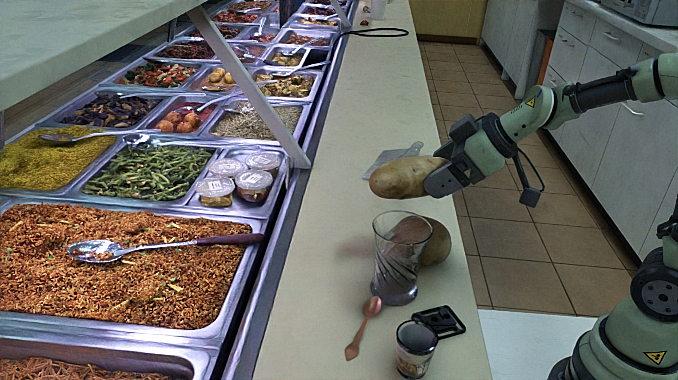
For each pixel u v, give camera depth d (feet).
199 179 3.743
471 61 16.147
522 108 2.163
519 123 2.166
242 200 3.622
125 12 1.828
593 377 2.235
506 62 14.202
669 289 1.949
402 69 5.600
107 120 4.703
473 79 14.453
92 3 1.939
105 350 2.335
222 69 6.099
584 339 2.384
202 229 3.109
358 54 6.058
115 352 2.337
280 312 2.222
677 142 6.087
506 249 7.276
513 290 6.498
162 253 2.946
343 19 7.260
